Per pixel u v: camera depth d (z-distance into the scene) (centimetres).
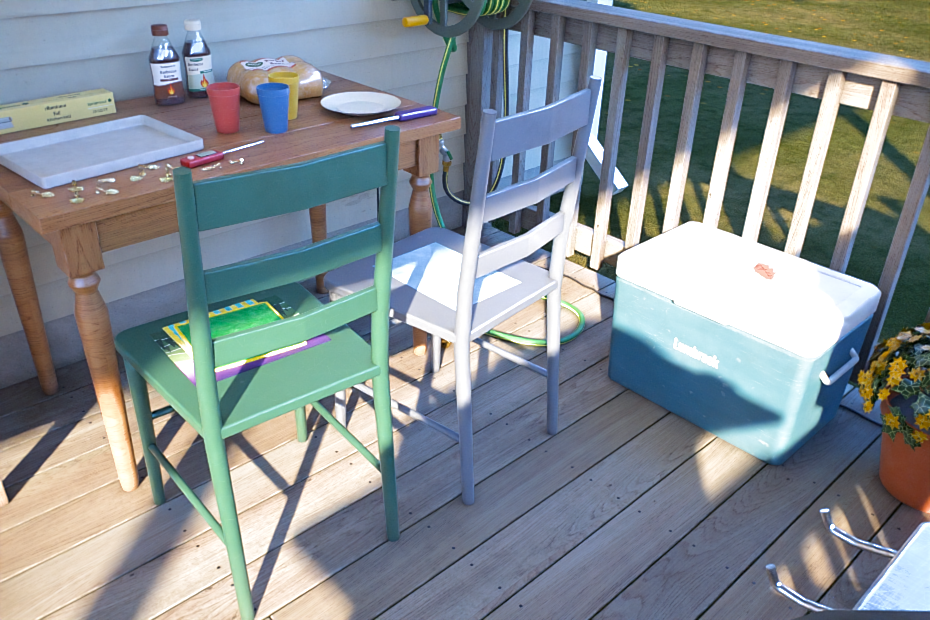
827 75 207.7
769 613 164.3
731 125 227.9
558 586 168.7
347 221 286.2
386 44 268.9
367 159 131.8
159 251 241.2
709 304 200.6
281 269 130.7
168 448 203.4
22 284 203.6
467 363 171.9
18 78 197.4
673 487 196.3
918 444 175.3
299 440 206.8
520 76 279.5
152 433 176.4
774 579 60.8
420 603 163.9
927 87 187.3
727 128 229.1
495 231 325.8
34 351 213.6
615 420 218.9
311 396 149.9
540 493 193.1
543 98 334.8
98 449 202.3
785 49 208.3
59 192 156.9
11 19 191.8
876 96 200.8
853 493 196.4
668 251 220.5
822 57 202.3
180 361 156.9
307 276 134.1
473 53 293.6
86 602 161.7
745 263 215.3
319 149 183.7
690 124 237.5
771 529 184.9
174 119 200.3
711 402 211.1
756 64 220.5
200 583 166.7
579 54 340.7
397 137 132.9
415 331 240.0
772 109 217.7
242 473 196.2
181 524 180.9
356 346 163.8
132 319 243.0
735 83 223.0
